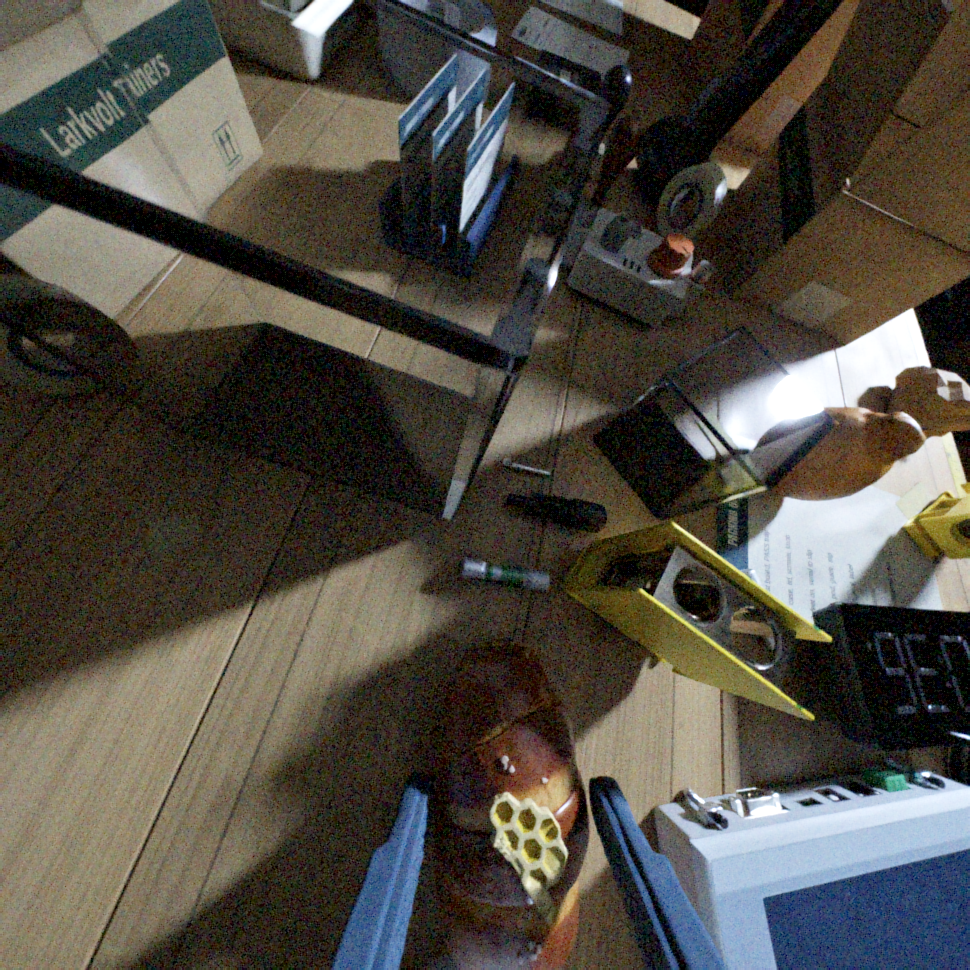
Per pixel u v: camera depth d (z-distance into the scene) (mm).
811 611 225
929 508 273
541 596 191
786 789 181
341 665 161
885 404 313
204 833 134
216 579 162
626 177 343
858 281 279
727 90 261
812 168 270
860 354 330
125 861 128
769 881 136
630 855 102
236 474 178
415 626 173
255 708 150
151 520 164
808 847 143
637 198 335
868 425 192
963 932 145
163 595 156
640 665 191
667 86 427
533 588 181
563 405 237
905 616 204
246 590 163
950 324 1684
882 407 311
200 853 132
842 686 183
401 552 183
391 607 174
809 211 256
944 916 146
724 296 314
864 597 238
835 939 135
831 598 231
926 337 1668
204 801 137
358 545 180
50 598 147
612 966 147
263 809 140
